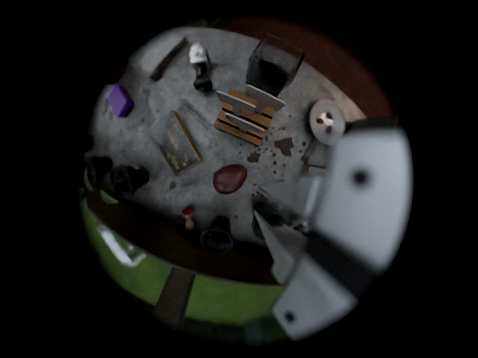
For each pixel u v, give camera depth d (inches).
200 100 8.07
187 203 10.80
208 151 9.40
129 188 7.75
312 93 8.14
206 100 8.10
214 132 8.95
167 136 7.97
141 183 8.56
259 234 9.49
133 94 7.08
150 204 10.68
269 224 3.26
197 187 10.33
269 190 3.28
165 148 8.25
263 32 27.76
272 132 9.16
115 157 8.79
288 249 2.12
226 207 11.11
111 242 20.68
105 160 7.85
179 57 6.54
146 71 5.92
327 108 8.21
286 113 8.70
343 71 32.74
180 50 6.27
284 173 10.32
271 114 7.52
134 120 7.95
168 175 9.83
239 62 7.19
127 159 9.02
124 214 9.00
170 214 11.13
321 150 9.79
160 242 8.98
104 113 6.99
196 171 9.87
